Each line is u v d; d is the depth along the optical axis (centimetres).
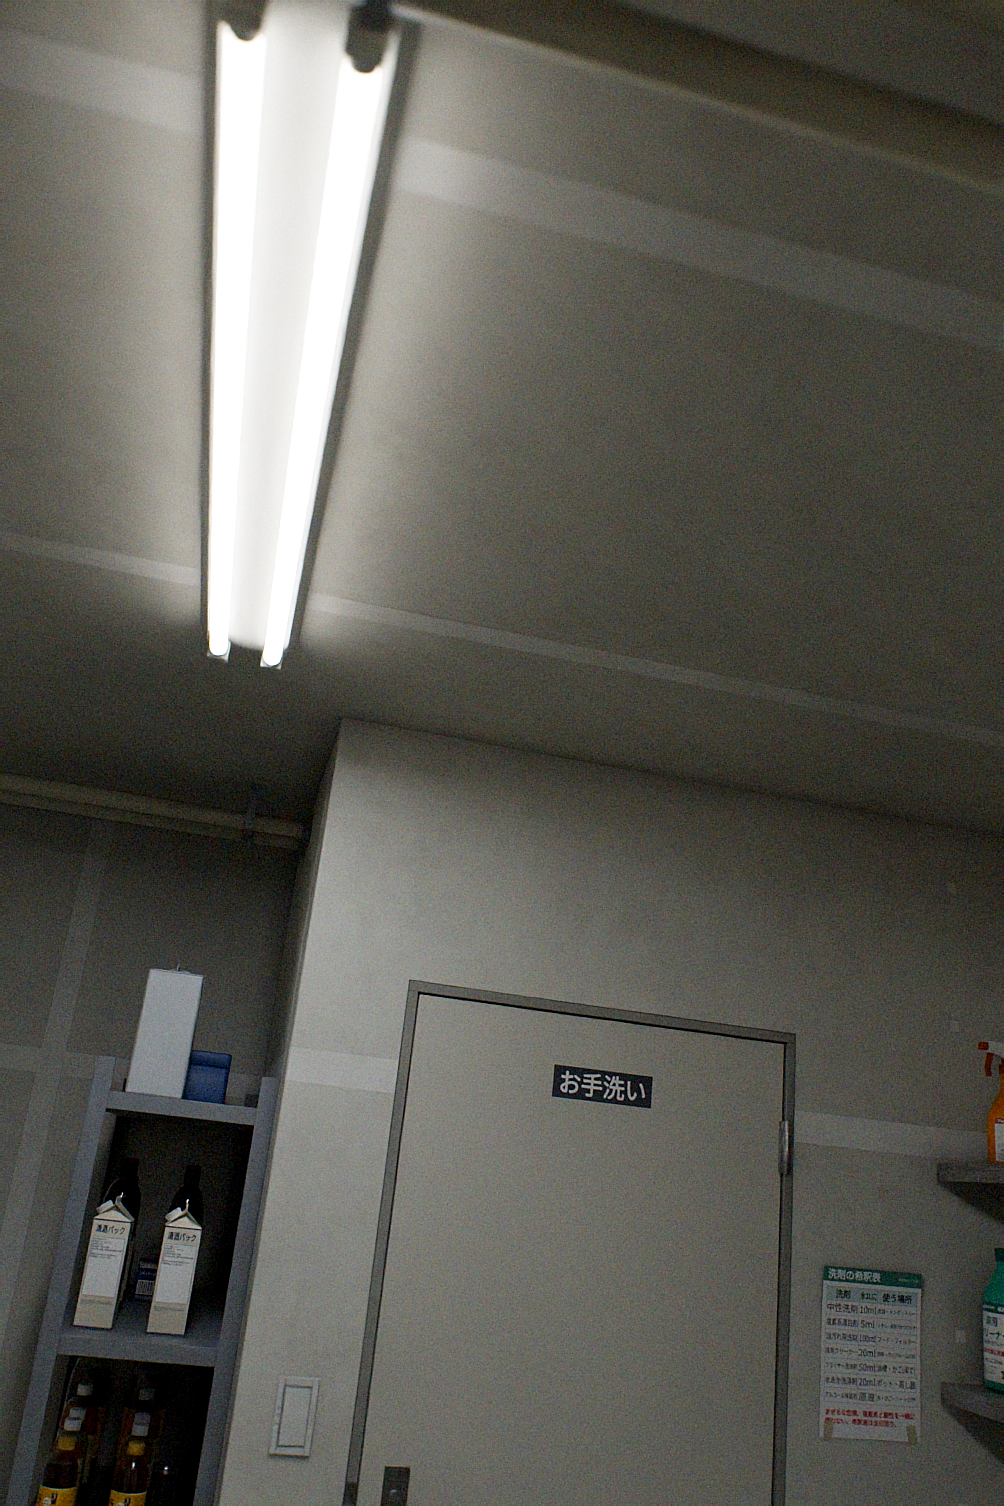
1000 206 100.5
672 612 177.9
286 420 136.7
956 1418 219.8
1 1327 277.4
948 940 251.4
